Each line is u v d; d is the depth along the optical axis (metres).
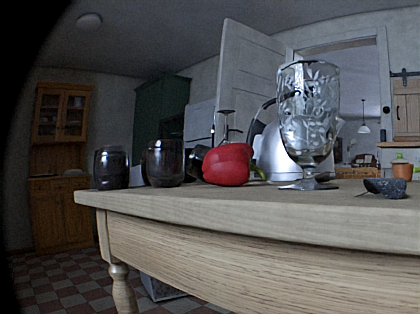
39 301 1.097
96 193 0.387
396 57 2.125
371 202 0.202
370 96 5.292
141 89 3.141
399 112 2.150
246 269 0.292
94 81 2.644
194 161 0.585
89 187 2.541
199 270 0.331
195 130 2.332
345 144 8.096
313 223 0.192
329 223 0.187
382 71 2.183
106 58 2.378
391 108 2.200
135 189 0.445
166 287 1.556
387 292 0.225
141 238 0.400
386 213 0.170
